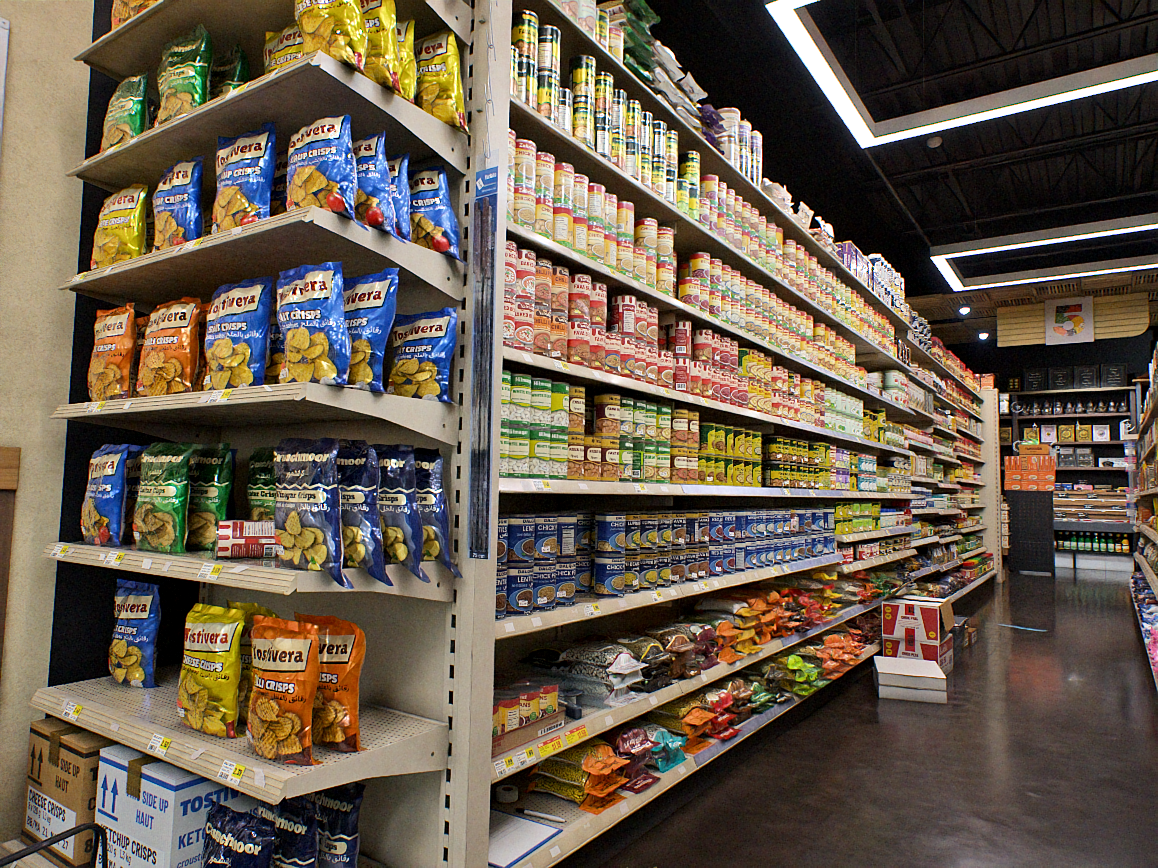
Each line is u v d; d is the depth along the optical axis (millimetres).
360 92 1418
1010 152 6093
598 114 2116
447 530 1542
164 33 1770
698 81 5049
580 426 1983
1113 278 8861
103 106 2013
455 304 1657
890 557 4743
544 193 1897
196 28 1685
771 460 3236
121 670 1807
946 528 6957
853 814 2317
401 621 1680
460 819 1526
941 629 4111
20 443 1839
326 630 1428
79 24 1972
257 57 1857
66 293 1928
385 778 1672
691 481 2523
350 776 1361
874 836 2173
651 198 2300
